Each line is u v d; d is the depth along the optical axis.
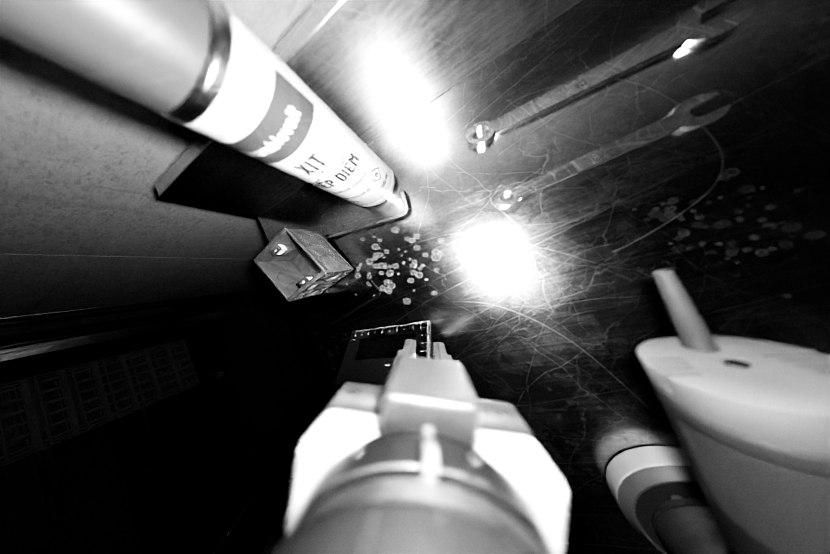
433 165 0.201
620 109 0.147
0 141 0.185
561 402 0.174
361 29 0.130
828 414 0.054
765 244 0.126
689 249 0.139
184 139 0.231
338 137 0.133
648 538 0.140
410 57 0.154
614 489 0.153
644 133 0.140
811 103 0.116
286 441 1.728
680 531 0.122
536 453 0.063
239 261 0.650
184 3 0.066
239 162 0.201
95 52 0.063
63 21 0.056
